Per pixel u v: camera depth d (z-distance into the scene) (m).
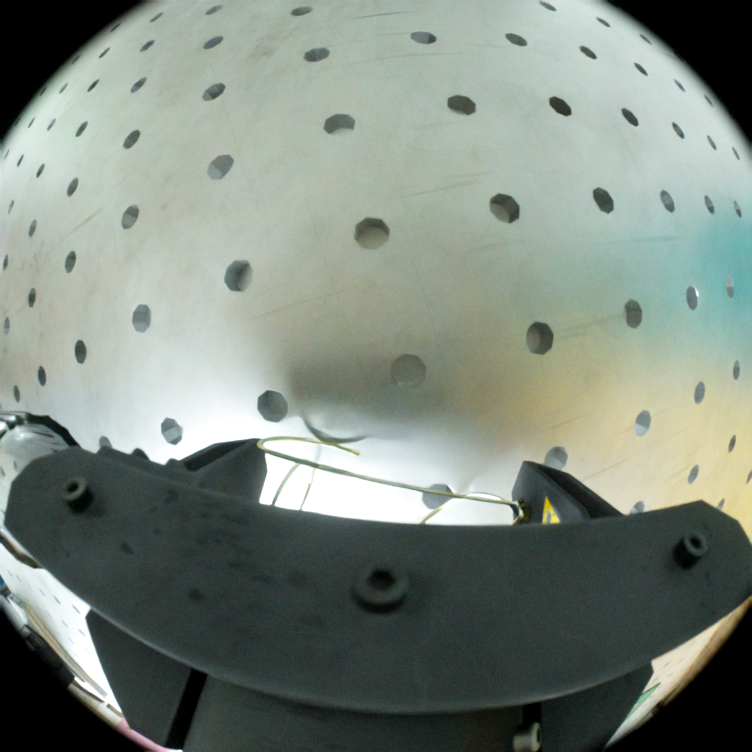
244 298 0.117
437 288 0.115
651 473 0.123
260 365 0.121
